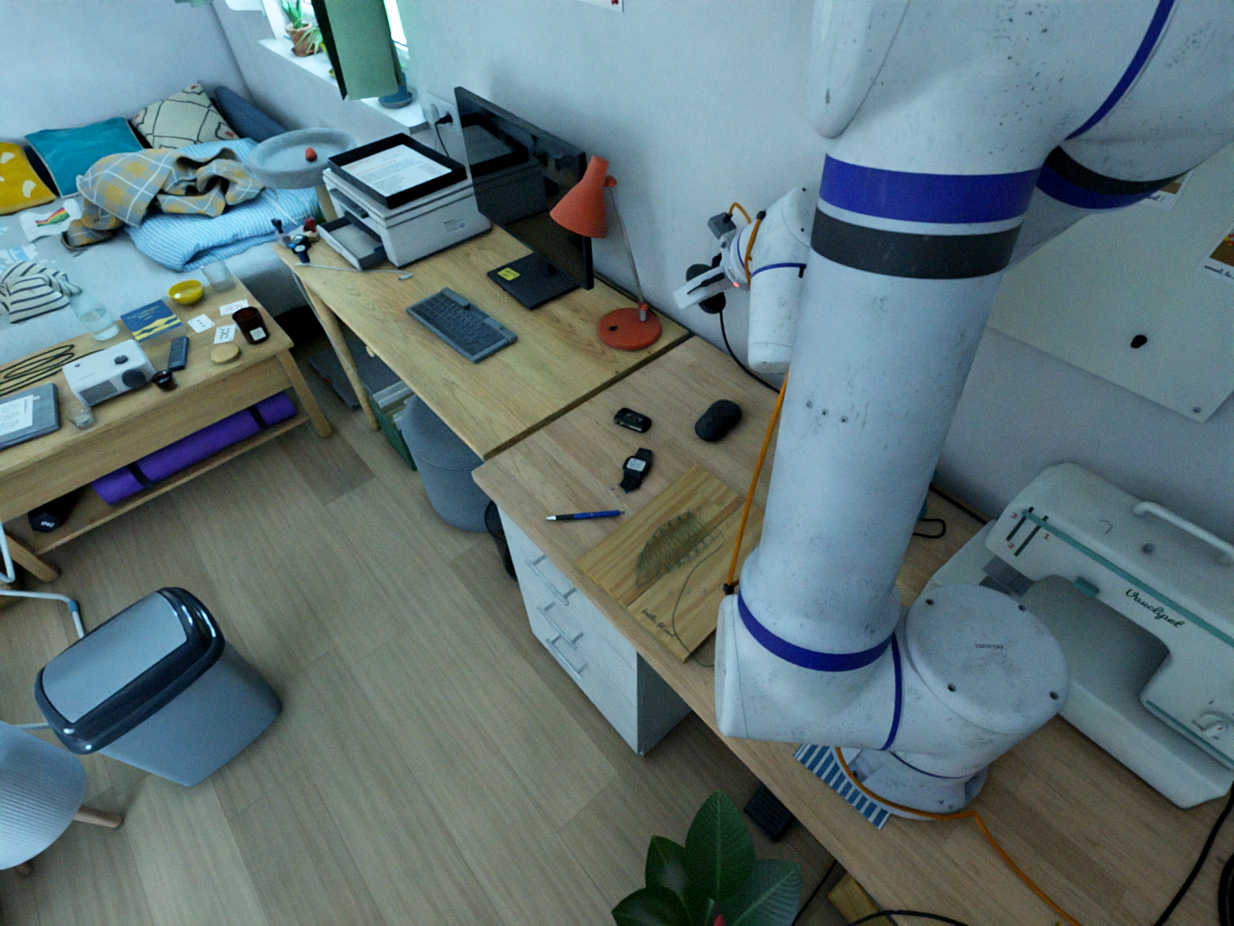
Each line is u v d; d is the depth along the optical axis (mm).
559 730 1604
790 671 617
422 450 1782
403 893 1387
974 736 625
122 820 1503
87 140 2795
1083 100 343
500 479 1189
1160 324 764
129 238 2470
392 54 1697
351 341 2647
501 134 1381
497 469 1206
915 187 370
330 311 1950
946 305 405
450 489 1858
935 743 650
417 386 1372
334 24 1564
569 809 1484
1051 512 761
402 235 1631
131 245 2431
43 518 1895
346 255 1694
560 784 1521
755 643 637
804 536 543
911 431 461
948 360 431
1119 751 811
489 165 1497
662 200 1331
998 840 776
